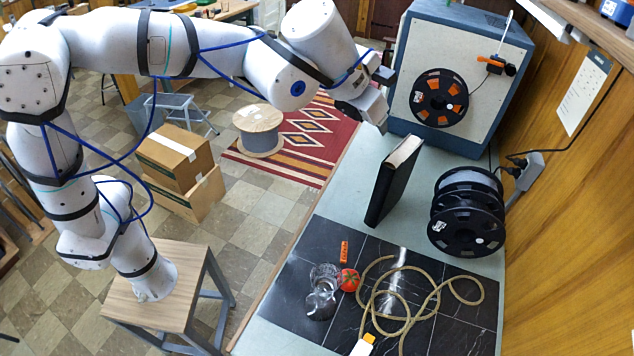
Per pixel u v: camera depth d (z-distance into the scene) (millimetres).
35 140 308
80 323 1193
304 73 445
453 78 810
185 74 437
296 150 2203
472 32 755
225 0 2941
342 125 2461
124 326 822
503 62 741
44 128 293
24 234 1399
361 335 591
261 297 659
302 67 432
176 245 939
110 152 2141
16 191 1384
